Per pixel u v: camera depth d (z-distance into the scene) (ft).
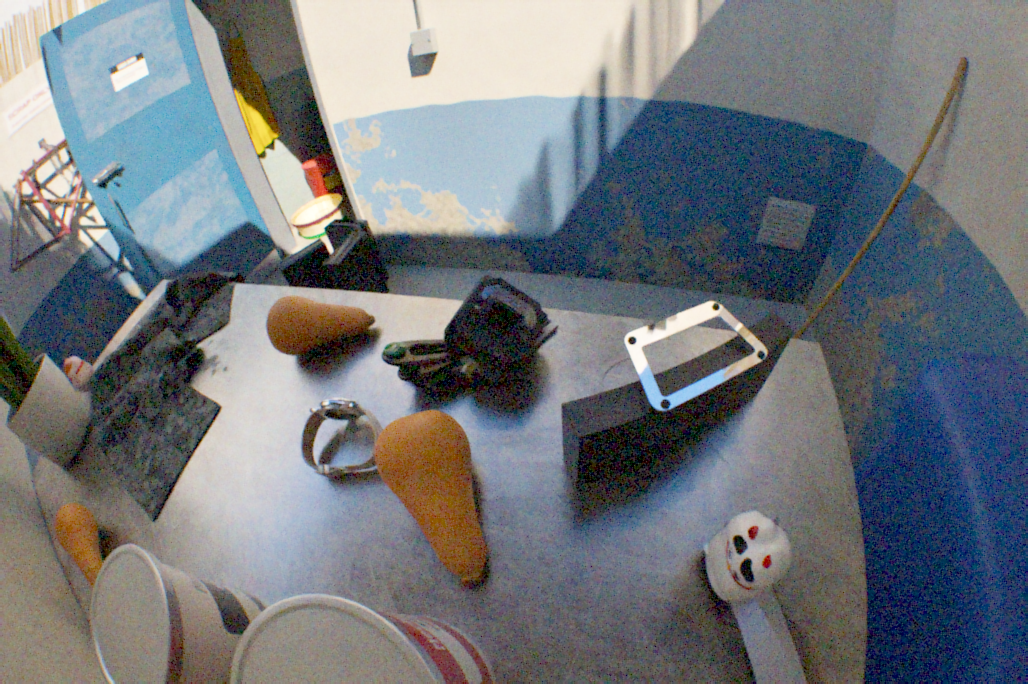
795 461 0.823
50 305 3.206
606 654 0.589
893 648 0.702
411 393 1.081
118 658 0.210
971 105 1.247
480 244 5.801
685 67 3.251
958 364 0.861
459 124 4.367
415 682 0.319
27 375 0.641
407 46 3.625
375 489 0.876
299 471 0.910
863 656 0.438
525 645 0.615
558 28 3.248
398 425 0.763
